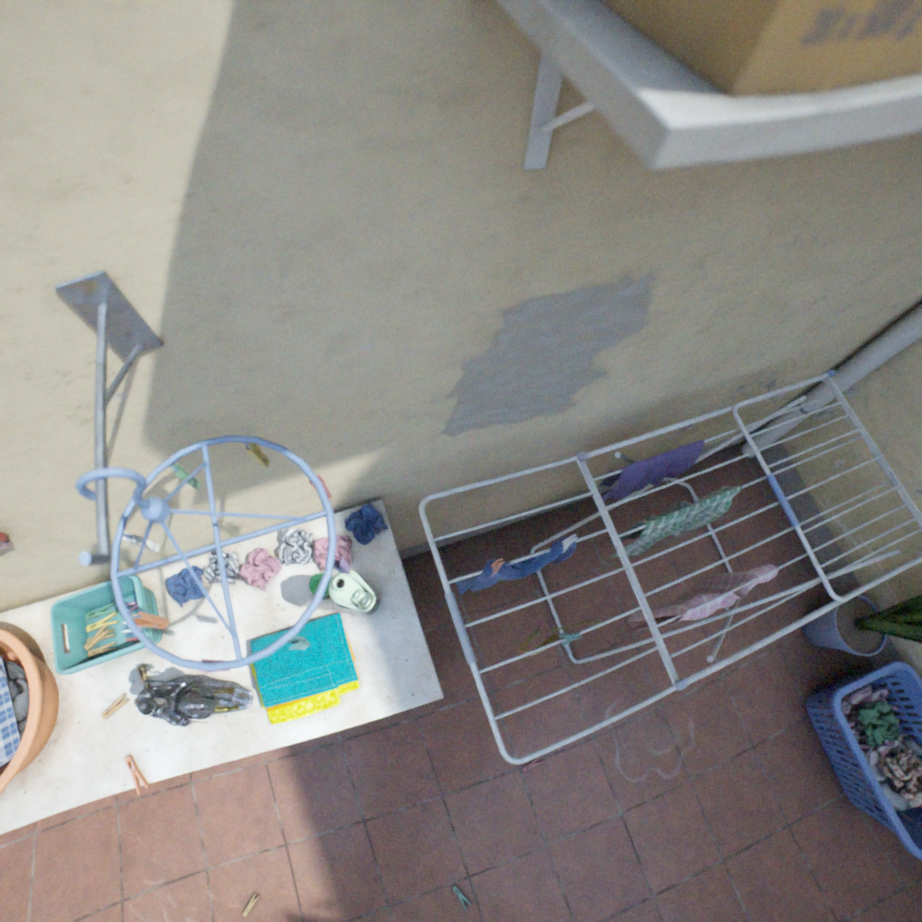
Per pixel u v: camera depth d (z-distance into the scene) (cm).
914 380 133.6
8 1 23.6
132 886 141.0
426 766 160.7
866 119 19.0
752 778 158.5
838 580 183.0
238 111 32.2
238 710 96.0
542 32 21.9
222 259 43.9
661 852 149.0
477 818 153.7
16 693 90.9
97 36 25.7
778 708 168.5
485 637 179.8
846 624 160.0
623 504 202.1
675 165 18.5
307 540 111.2
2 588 92.6
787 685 172.0
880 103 18.4
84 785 88.8
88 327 44.4
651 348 93.4
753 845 149.7
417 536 166.0
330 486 103.0
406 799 155.8
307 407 72.9
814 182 60.2
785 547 195.2
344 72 32.3
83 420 56.3
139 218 36.7
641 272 68.7
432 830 151.7
